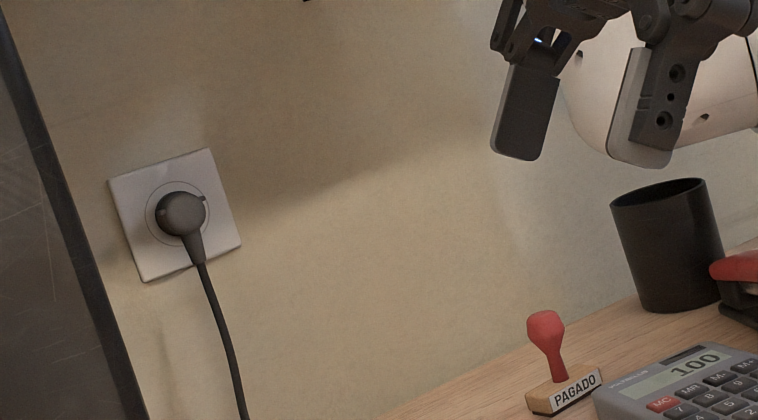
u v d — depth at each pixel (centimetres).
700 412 59.2
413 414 79.2
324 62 82.7
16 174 49.4
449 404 78.8
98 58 75.2
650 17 33.1
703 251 82.4
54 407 49.9
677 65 33.3
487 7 89.4
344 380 82.9
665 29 32.8
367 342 83.8
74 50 74.5
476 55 88.8
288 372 80.9
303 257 81.6
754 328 74.1
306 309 81.6
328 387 82.3
